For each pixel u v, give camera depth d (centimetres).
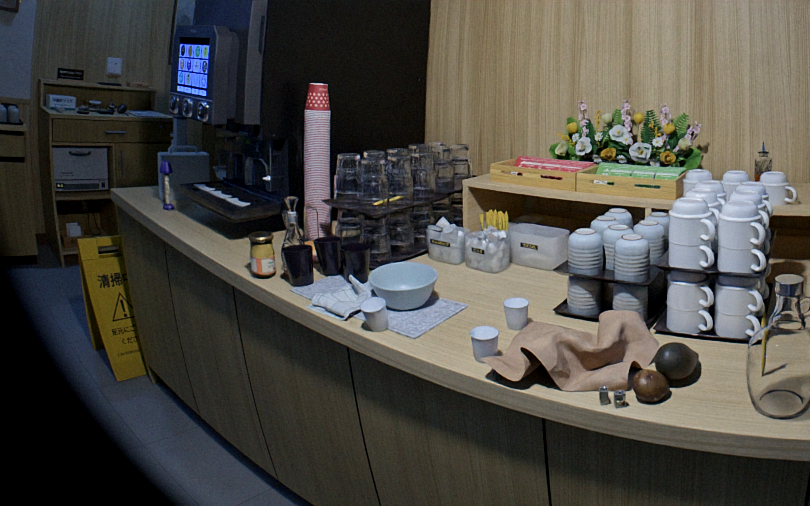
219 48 109.0
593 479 62.4
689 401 64.7
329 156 127.0
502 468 66.8
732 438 56.0
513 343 79.7
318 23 138.5
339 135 142.9
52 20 196.2
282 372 84.5
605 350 73.8
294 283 89.2
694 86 170.8
